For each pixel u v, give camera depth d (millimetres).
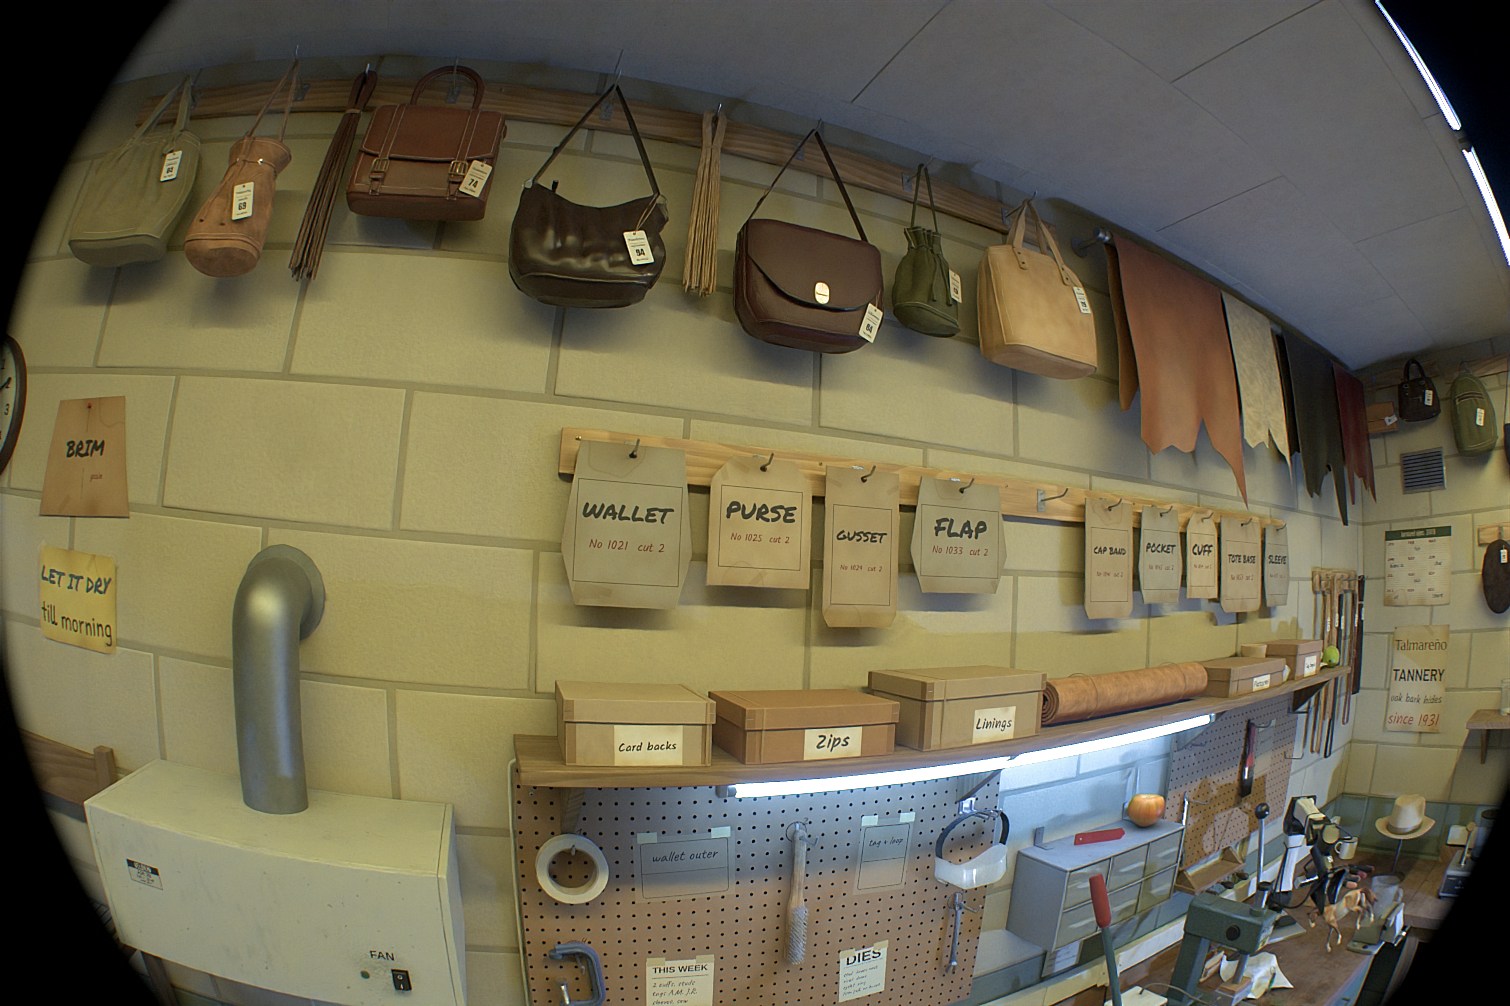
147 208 710
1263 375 1707
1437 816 1553
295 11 795
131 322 799
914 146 1401
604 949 1009
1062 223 1567
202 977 714
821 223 1306
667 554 1099
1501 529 1482
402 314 1011
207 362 869
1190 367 1525
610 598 1060
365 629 953
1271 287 1748
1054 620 1433
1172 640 1587
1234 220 1442
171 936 515
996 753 1085
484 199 968
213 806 680
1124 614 1459
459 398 1040
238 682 747
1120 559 1467
